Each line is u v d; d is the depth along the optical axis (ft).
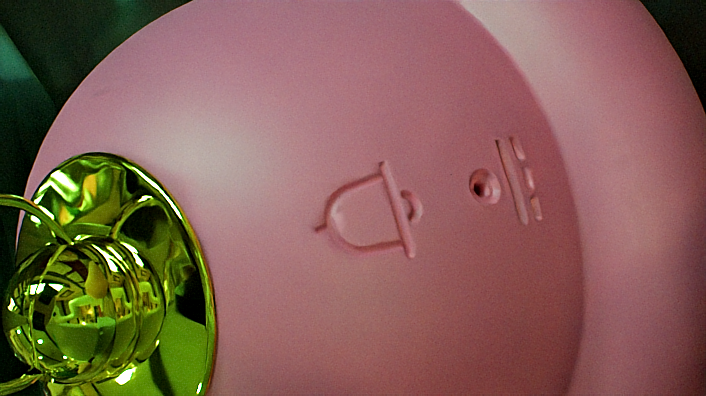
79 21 0.579
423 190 0.329
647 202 0.351
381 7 0.357
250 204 0.322
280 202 0.322
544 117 0.355
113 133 0.341
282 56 0.338
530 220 0.342
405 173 0.328
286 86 0.333
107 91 0.351
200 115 0.332
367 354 0.324
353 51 0.341
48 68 0.594
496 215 0.337
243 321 0.322
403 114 0.334
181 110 0.334
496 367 0.340
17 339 0.326
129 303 0.329
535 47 0.359
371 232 0.323
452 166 0.334
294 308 0.320
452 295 0.330
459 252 0.330
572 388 0.360
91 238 0.340
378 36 0.347
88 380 0.331
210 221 0.323
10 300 0.327
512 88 0.354
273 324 0.321
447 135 0.336
